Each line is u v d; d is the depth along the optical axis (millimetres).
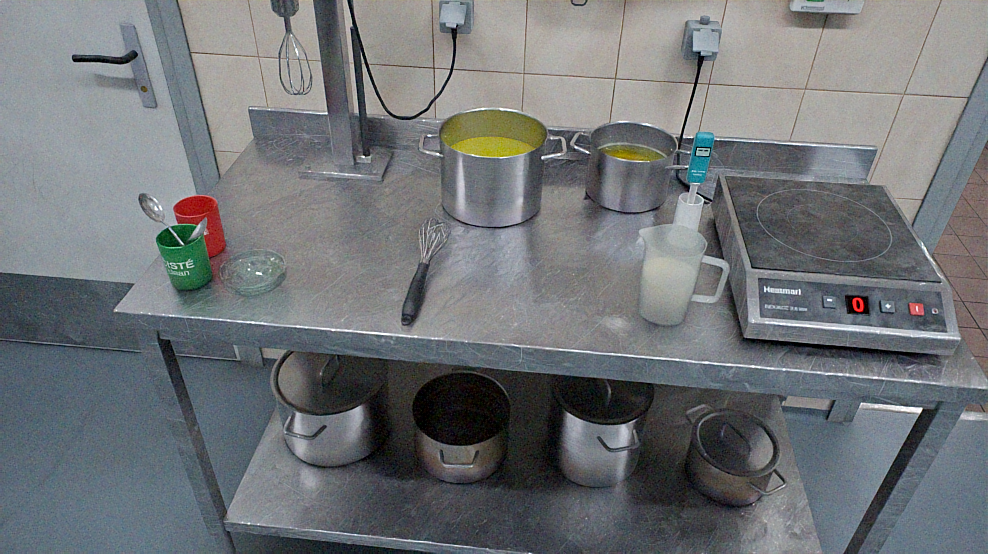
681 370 1245
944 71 1615
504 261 1447
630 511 1773
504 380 2114
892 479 1402
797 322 1234
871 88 1654
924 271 1281
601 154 1553
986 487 2097
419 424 1930
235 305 1325
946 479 2115
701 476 1793
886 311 1231
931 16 1551
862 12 1560
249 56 1770
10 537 1916
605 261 1453
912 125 1695
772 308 1245
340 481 1827
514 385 2099
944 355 1255
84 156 2001
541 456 1899
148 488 2038
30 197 2107
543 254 1468
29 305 2371
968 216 3244
